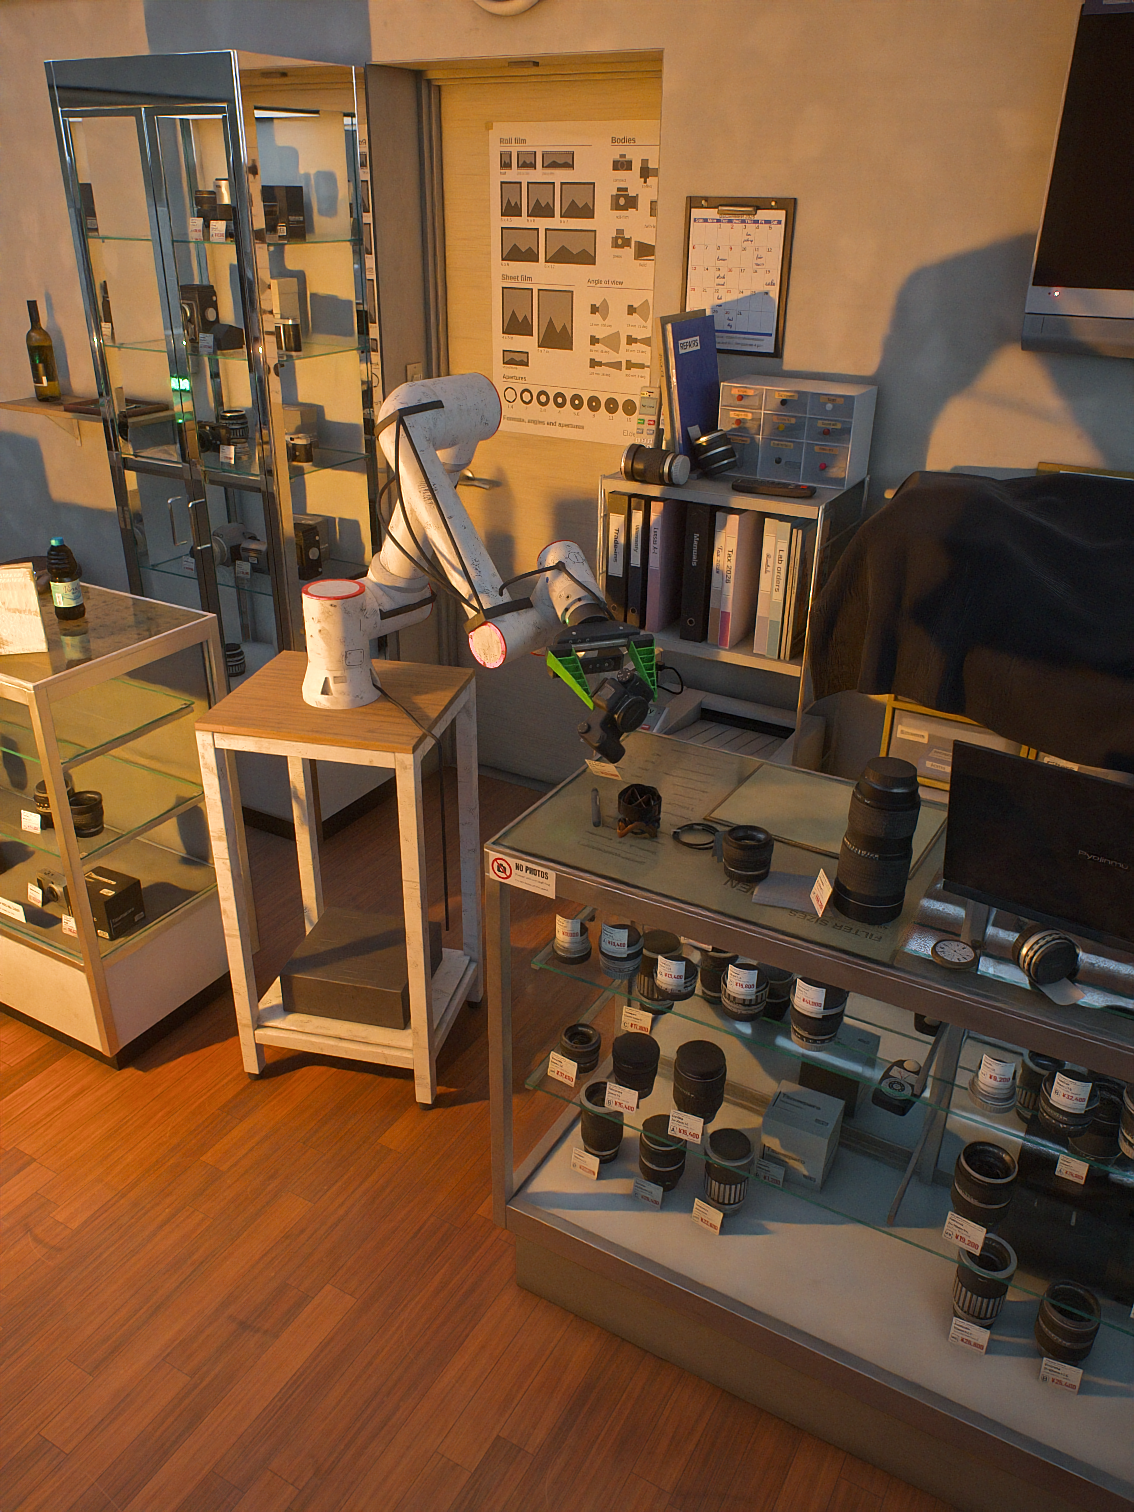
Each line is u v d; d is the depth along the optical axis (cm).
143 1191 221.5
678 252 260.0
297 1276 204.7
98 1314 197.4
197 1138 233.9
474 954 264.4
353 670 217.0
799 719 252.1
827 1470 174.7
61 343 369.9
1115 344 216.4
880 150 231.9
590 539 330.1
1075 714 216.5
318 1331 194.9
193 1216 216.3
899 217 234.8
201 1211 217.4
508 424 329.0
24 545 419.4
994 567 217.8
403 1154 230.6
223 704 219.1
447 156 307.1
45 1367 188.5
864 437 247.6
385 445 188.0
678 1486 172.3
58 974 243.1
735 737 280.5
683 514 260.6
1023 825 134.8
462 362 328.8
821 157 237.8
